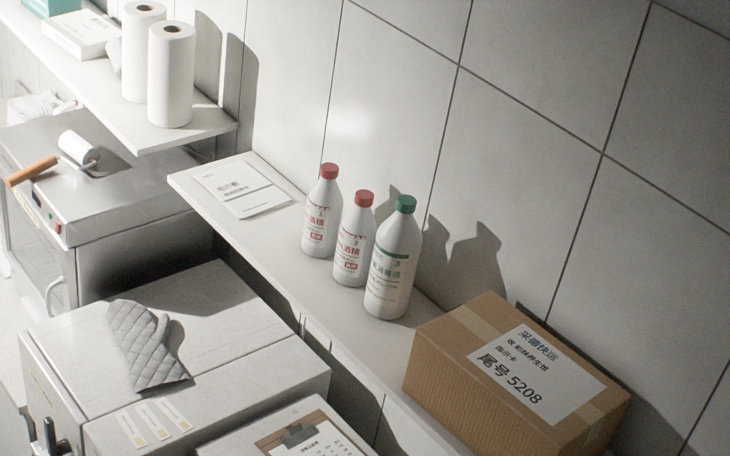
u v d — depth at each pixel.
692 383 1.274
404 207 1.512
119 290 2.086
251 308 2.042
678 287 1.249
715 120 1.127
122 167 2.077
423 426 1.448
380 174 1.708
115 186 2.012
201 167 1.955
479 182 1.507
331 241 1.734
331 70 1.732
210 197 1.869
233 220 1.815
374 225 1.636
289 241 1.783
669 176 1.209
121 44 2.192
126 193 1.996
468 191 1.534
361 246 1.635
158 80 1.925
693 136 1.160
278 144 1.954
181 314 1.995
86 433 1.696
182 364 1.872
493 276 1.546
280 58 1.854
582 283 1.391
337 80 1.726
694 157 1.168
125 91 2.060
